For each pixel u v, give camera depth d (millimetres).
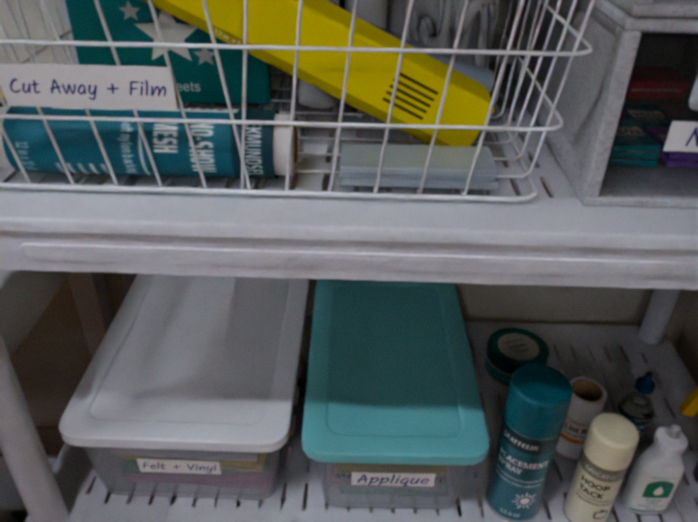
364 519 764
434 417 731
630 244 482
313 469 823
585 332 1058
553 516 770
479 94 543
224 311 880
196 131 502
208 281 939
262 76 661
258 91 670
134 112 473
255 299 904
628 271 497
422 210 506
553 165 579
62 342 1205
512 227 486
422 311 894
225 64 656
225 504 778
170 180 535
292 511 771
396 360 810
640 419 815
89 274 1011
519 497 736
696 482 814
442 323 872
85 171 525
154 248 501
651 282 504
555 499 790
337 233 486
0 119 510
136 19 633
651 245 482
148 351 811
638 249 488
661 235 481
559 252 492
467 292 1109
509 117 622
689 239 479
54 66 446
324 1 536
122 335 832
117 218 490
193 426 706
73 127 504
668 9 428
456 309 895
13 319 795
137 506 775
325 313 883
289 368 784
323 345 828
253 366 790
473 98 533
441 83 526
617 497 794
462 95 531
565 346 1028
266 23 504
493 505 770
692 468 832
